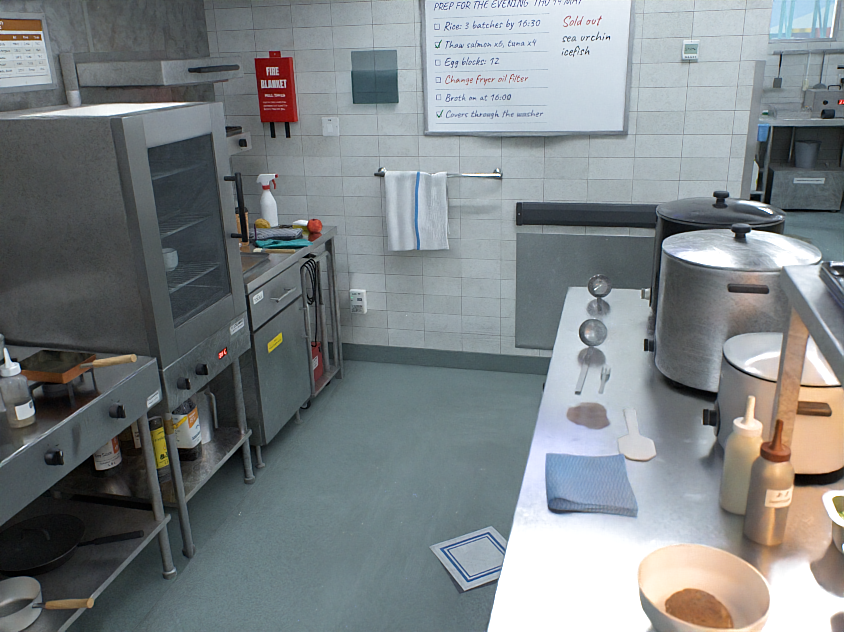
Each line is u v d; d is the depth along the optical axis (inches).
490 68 133.07
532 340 148.62
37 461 70.22
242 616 89.18
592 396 66.56
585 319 84.81
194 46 140.22
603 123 131.41
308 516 107.76
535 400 140.08
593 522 49.26
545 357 149.09
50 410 75.38
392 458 122.11
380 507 109.28
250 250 126.52
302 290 129.81
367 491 113.31
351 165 145.93
